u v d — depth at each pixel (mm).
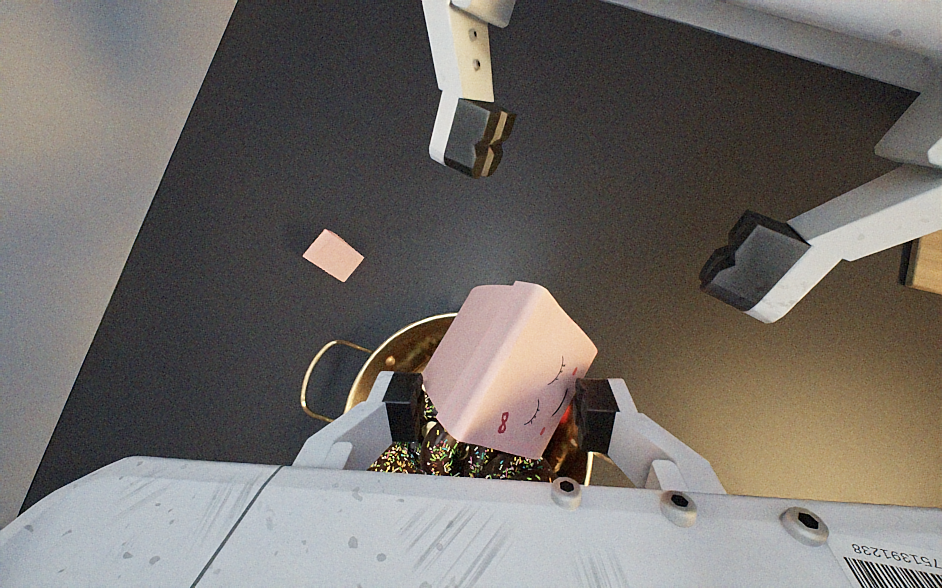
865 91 440
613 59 500
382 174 529
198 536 72
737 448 402
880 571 61
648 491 77
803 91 452
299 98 576
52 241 487
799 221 78
